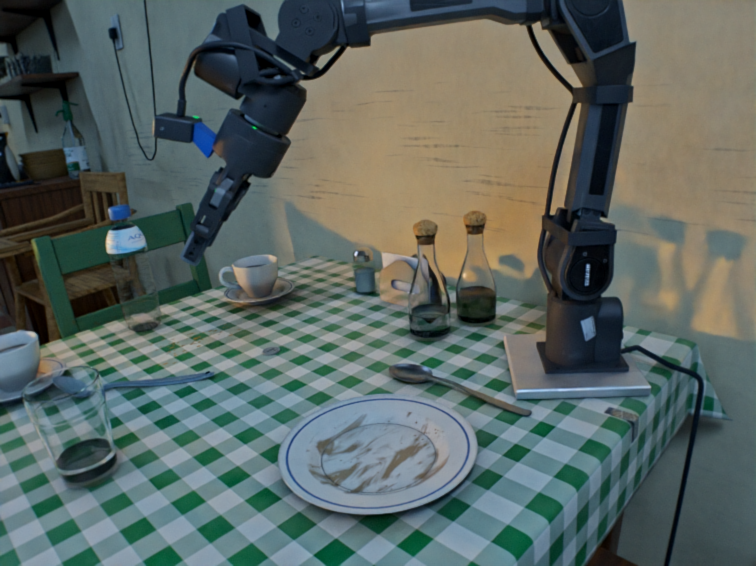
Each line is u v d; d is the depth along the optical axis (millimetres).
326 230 1339
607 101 537
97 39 2020
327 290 1011
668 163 744
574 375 628
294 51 519
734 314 739
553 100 837
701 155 709
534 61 838
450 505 459
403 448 529
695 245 751
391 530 436
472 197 1005
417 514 452
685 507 877
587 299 599
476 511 450
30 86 2342
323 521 450
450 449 509
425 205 1092
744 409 765
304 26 510
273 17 1242
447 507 457
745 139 665
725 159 690
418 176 1081
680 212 753
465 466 479
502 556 401
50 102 2693
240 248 1666
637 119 755
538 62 834
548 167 880
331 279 1071
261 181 1477
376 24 521
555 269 610
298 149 1322
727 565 851
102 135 2261
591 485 490
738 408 771
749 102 649
